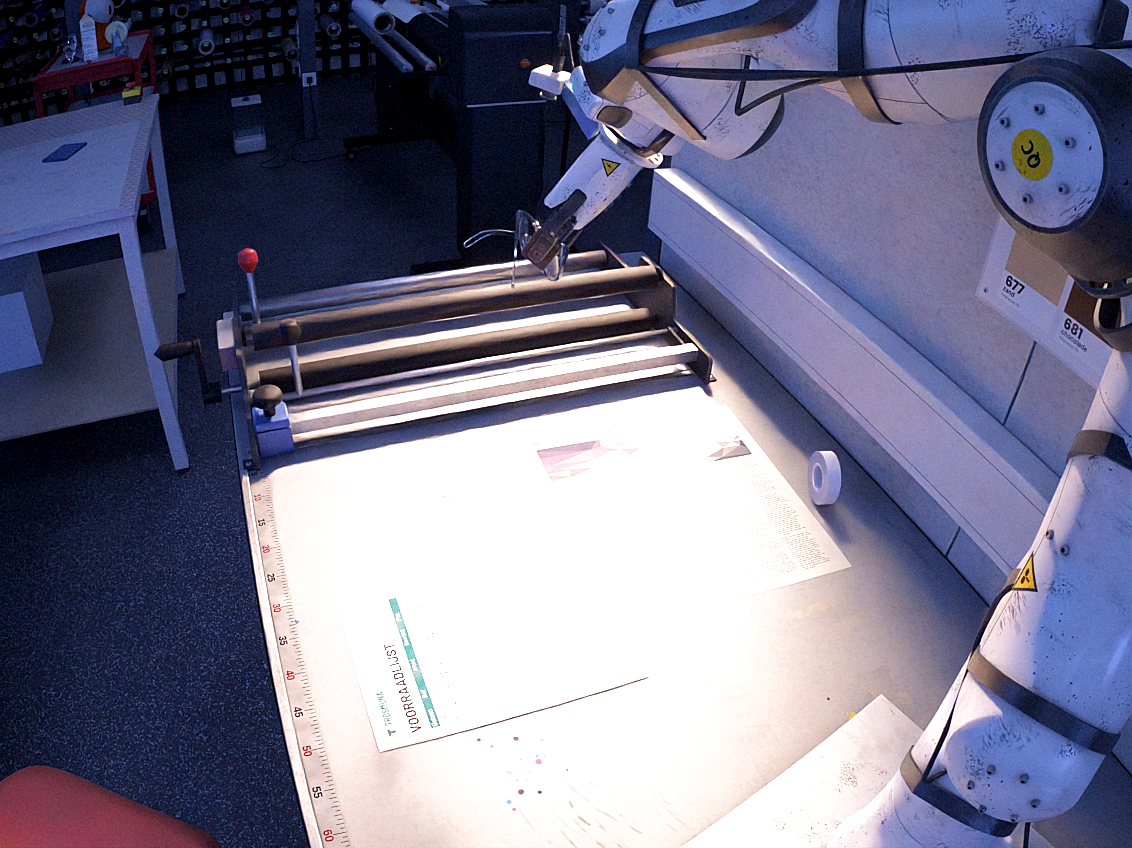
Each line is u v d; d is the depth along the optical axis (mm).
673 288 1386
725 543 1055
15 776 1141
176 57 5646
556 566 1011
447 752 799
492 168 3053
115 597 2031
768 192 1288
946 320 981
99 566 2112
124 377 2438
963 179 900
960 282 944
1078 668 389
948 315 976
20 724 1670
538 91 2932
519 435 1215
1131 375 353
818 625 950
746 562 1029
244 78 6020
